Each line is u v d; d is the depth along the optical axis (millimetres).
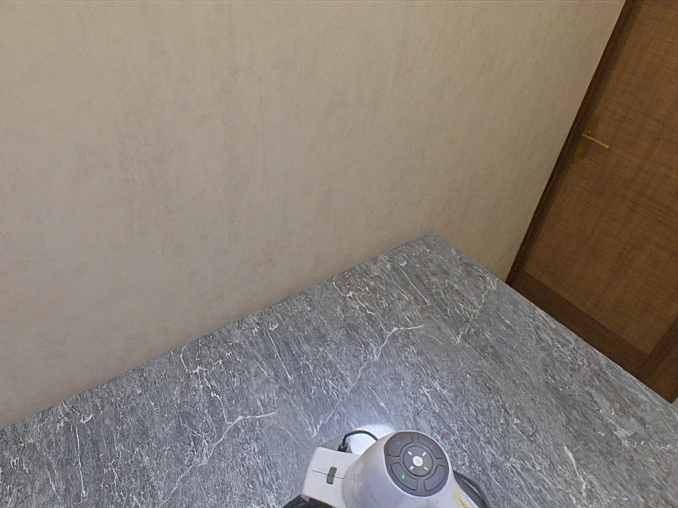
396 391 1333
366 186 1563
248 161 1222
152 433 1188
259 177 1272
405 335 1482
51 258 1047
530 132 2024
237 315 1525
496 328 1535
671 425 1329
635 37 1987
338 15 1148
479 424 1280
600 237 2372
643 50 1981
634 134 2107
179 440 1180
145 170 1066
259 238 1396
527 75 1776
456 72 1524
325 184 1440
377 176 1569
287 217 1419
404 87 1418
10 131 869
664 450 1272
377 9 1207
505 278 2793
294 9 1071
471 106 1671
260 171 1263
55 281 1082
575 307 2605
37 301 1083
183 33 956
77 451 1141
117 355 1313
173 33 945
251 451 1174
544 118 2031
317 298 1566
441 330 1510
